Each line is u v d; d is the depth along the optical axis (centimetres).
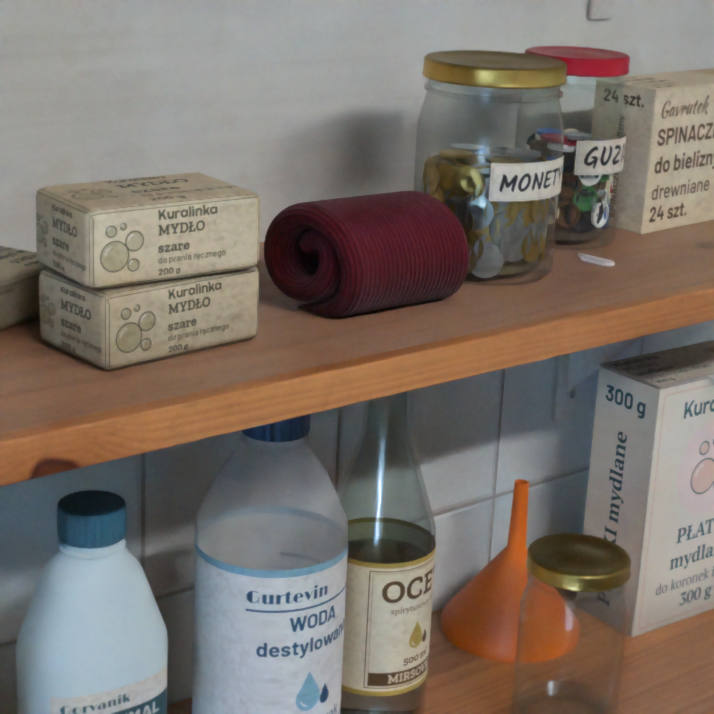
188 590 100.2
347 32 96.4
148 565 97.6
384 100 99.8
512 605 109.6
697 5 116.8
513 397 115.3
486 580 111.1
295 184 97.0
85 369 71.6
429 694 104.1
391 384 75.7
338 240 78.5
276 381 71.2
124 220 69.7
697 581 115.8
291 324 79.8
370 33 97.6
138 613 82.0
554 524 122.4
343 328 79.5
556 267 93.4
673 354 114.3
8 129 83.5
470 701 103.5
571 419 120.3
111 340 70.7
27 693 81.6
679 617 115.7
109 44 86.1
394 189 102.3
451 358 77.9
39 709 81.2
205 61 90.3
